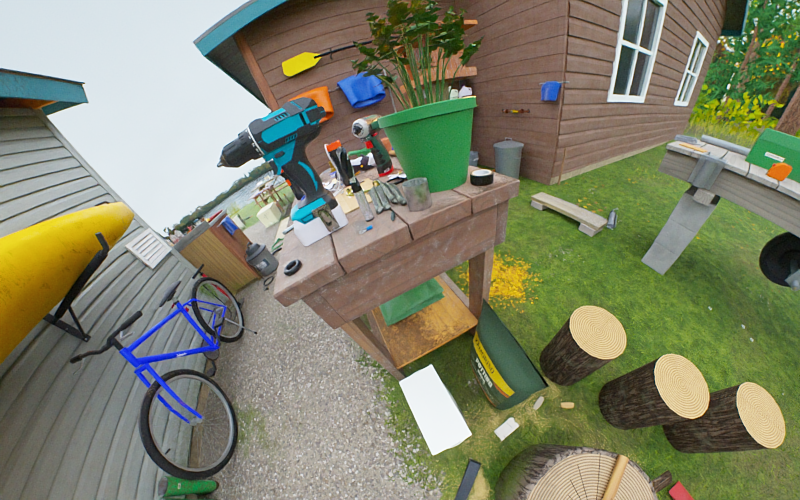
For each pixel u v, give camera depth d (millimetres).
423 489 666
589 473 347
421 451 772
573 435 630
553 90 1157
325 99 1509
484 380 718
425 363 1042
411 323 965
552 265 1214
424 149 311
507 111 1732
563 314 984
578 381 756
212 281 1413
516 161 1877
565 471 374
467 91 1894
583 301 989
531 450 593
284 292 312
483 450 711
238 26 728
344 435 889
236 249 1898
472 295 811
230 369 1377
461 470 683
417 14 147
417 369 1032
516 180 353
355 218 409
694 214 577
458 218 363
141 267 1022
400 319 984
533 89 1343
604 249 1167
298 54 1192
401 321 987
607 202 1497
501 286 1222
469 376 937
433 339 880
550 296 1078
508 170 1977
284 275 340
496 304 1151
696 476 315
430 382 667
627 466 316
